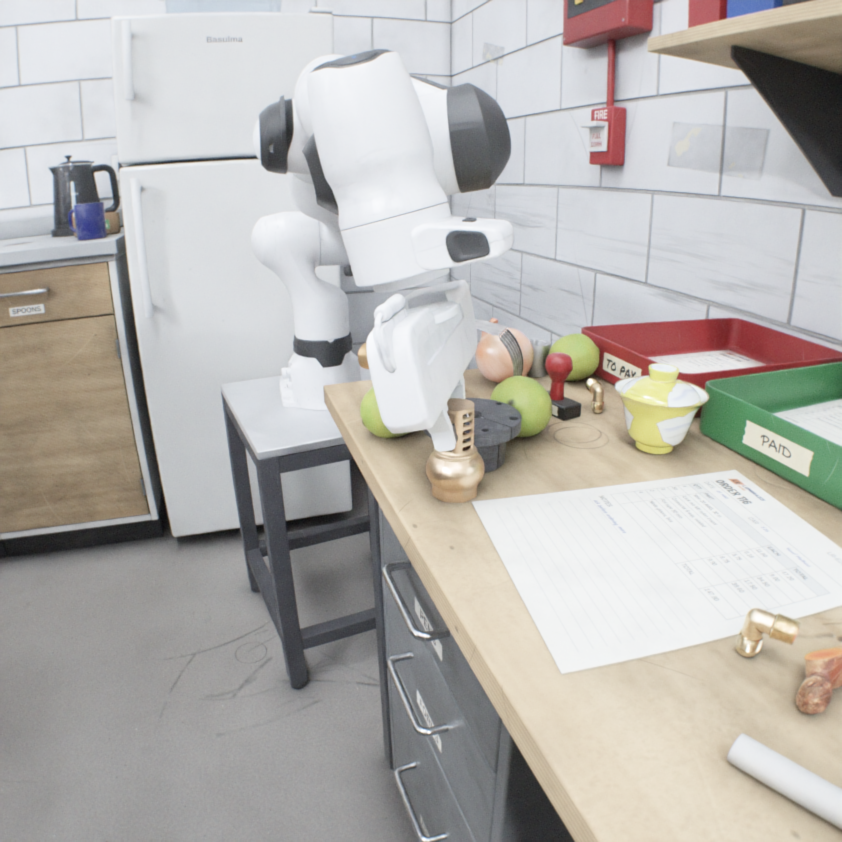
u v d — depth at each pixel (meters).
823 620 0.382
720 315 1.116
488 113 0.510
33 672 1.244
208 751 1.095
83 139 1.823
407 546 0.513
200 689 1.249
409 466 0.618
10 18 1.597
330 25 1.421
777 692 0.325
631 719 0.316
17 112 1.710
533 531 0.502
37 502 1.602
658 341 0.982
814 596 0.405
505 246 0.447
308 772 1.065
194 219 1.479
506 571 0.452
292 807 0.990
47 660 1.286
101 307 1.502
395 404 0.437
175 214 1.458
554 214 1.637
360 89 0.414
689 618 0.393
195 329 1.572
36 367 1.489
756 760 0.267
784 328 0.975
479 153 0.517
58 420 1.554
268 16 1.364
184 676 1.283
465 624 0.398
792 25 0.556
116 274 1.489
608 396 0.813
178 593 1.564
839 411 0.732
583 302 1.565
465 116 0.505
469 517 0.526
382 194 0.441
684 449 0.653
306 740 1.137
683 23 1.059
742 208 1.021
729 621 0.387
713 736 0.300
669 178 1.189
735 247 1.053
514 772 0.498
